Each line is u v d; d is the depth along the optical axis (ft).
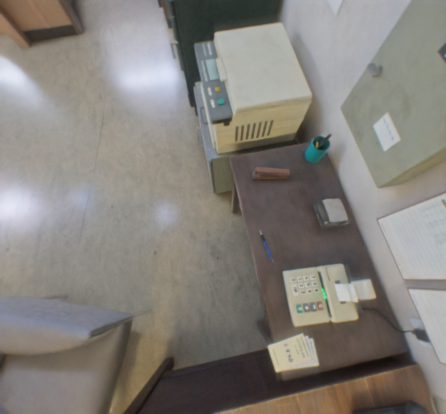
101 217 5.615
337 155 3.241
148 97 6.849
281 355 2.511
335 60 2.887
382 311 2.652
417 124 1.697
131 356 4.628
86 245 5.390
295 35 3.761
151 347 4.677
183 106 6.721
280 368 2.471
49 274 5.180
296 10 3.580
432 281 2.128
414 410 2.012
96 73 7.194
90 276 5.155
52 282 5.122
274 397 2.301
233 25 4.128
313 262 2.844
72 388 3.119
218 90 3.267
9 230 5.533
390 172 2.031
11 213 5.677
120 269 5.198
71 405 3.068
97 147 6.286
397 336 2.566
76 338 2.647
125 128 6.485
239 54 3.361
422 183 2.038
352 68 2.620
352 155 2.916
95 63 7.338
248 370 3.248
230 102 3.230
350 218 3.026
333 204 2.829
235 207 5.200
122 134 6.419
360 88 2.194
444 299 1.961
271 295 2.723
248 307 4.905
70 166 6.099
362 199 2.888
